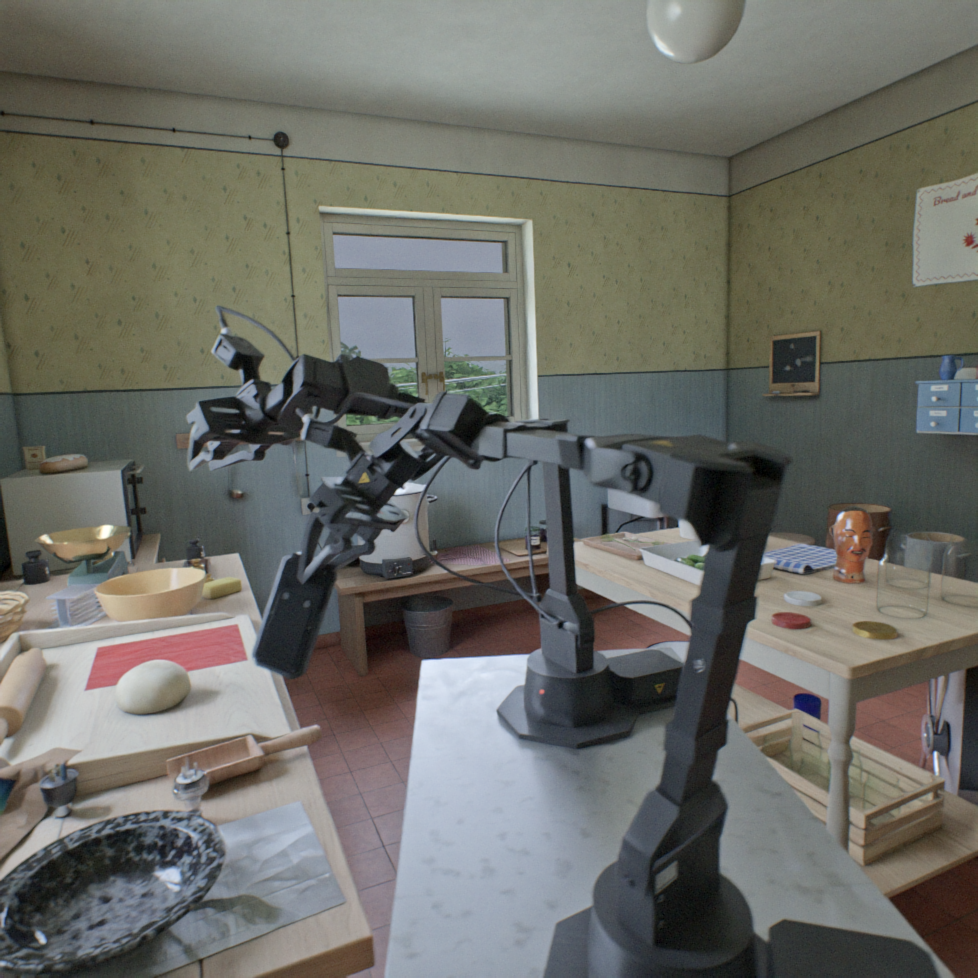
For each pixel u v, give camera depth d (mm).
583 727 974
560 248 3946
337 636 3684
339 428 727
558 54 2909
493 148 3719
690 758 481
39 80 2896
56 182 2961
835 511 3422
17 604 1588
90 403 3107
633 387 4254
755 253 4216
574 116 3582
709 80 3223
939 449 3294
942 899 1733
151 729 1083
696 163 4246
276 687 1269
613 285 4113
